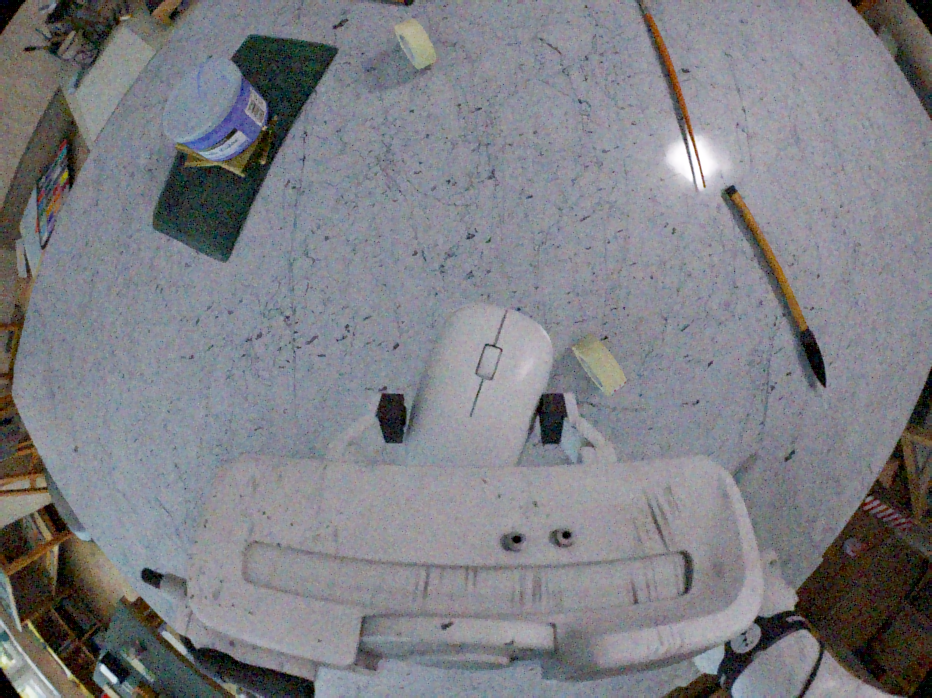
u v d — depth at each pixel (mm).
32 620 1021
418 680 418
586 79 328
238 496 120
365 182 350
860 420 352
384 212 353
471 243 353
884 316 333
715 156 330
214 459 391
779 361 351
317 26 329
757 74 310
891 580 1315
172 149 352
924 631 910
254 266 364
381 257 358
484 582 100
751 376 354
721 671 258
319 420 378
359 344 368
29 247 691
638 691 412
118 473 406
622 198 342
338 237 357
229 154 325
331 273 361
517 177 344
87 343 386
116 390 390
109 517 420
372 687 425
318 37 331
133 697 595
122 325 379
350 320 366
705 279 346
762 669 211
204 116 263
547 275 354
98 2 438
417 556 105
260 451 386
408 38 281
